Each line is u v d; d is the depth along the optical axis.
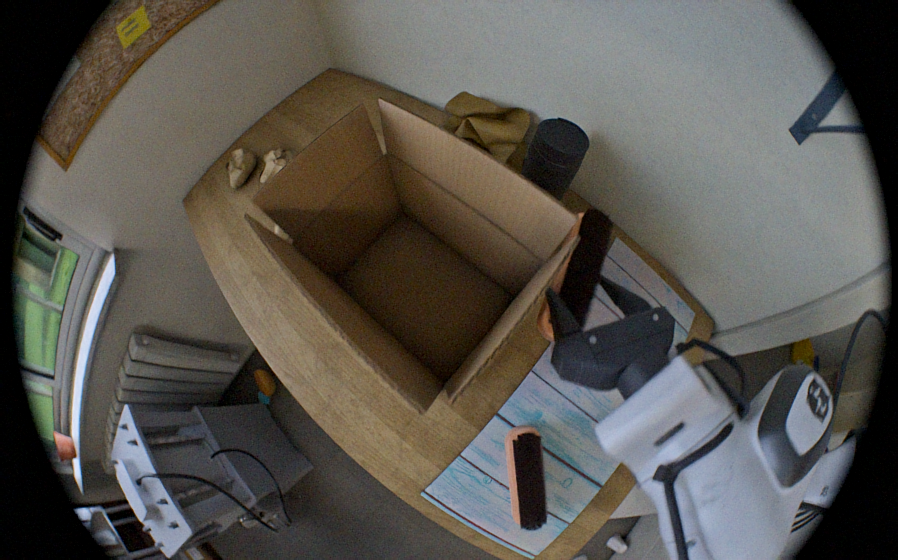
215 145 0.525
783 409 0.065
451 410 0.380
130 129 0.250
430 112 0.555
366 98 0.579
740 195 0.230
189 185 0.520
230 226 0.476
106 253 0.339
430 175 0.302
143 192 0.382
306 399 0.380
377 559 0.910
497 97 0.446
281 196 0.244
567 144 0.326
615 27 0.201
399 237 0.455
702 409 0.101
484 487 0.339
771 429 0.066
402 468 0.351
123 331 0.454
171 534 0.236
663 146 0.292
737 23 0.071
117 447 0.294
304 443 1.111
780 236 0.195
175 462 0.432
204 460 0.563
